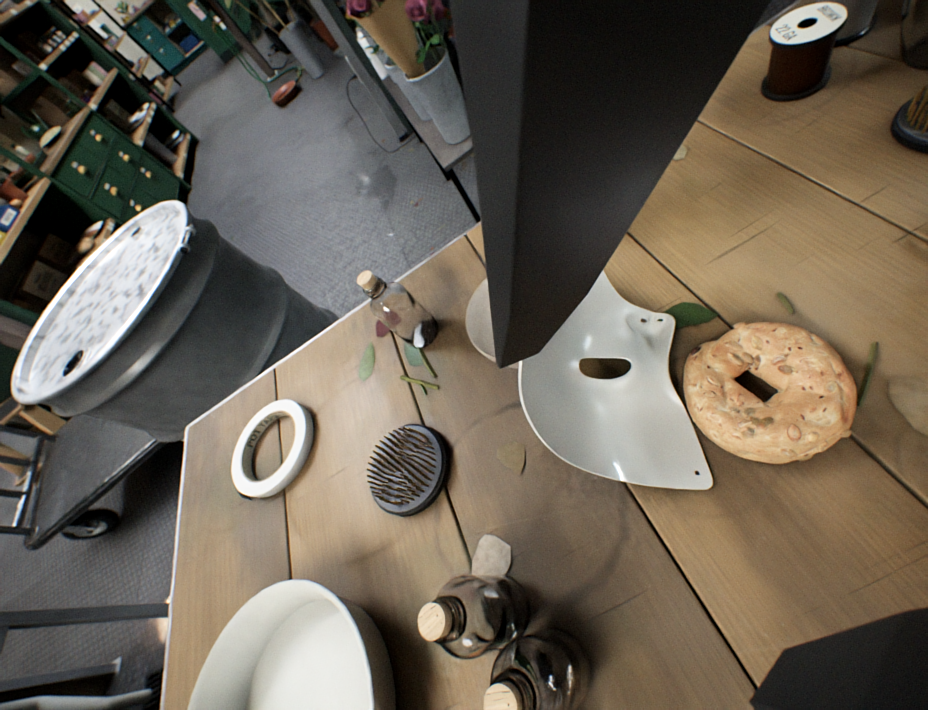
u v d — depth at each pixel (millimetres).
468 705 257
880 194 293
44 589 1999
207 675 302
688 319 310
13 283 2411
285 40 3572
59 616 1106
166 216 1175
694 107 56
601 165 53
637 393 288
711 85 55
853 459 232
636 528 262
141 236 1189
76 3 6744
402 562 320
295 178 2990
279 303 1208
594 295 298
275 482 402
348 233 2311
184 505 464
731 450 244
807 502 232
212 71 6206
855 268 277
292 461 405
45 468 1954
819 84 353
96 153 3042
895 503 216
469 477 329
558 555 275
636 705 224
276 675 317
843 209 299
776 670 52
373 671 259
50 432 2138
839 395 225
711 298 311
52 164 2605
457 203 1999
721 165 363
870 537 215
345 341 475
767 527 234
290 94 3828
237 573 386
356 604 316
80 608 1153
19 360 1065
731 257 319
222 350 1043
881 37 352
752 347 260
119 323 955
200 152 4411
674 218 358
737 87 396
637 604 244
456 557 303
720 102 397
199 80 6322
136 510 1973
